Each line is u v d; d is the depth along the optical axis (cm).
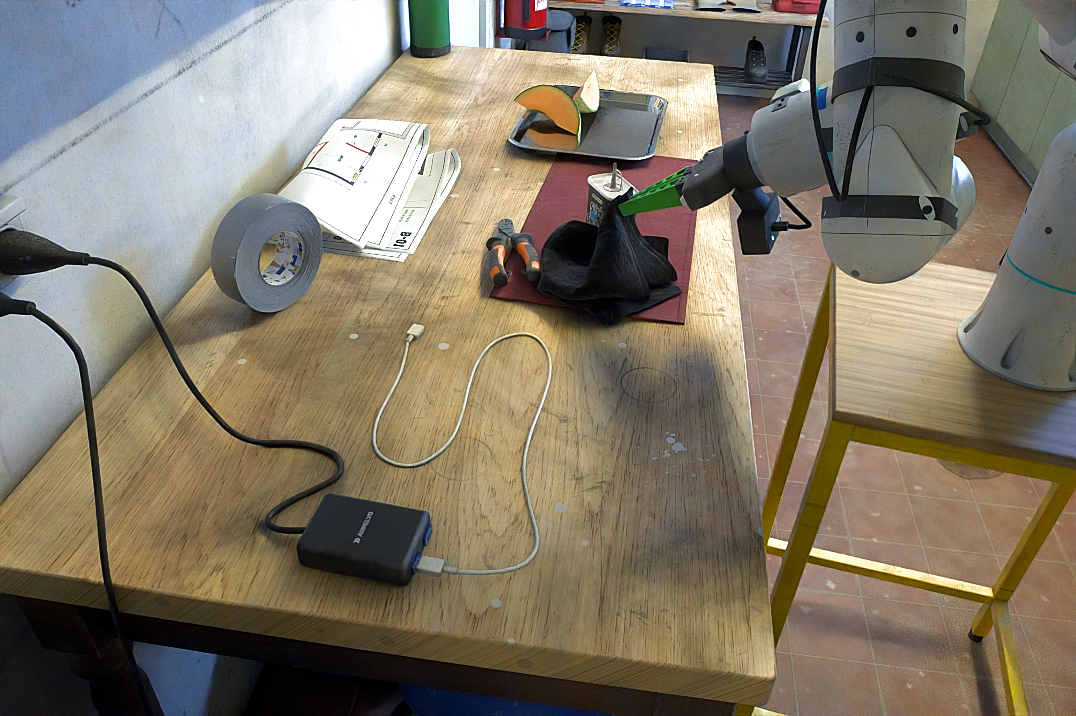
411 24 181.0
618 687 73.7
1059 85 295.0
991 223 295.5
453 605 68.0
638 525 75.6
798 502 182.5
